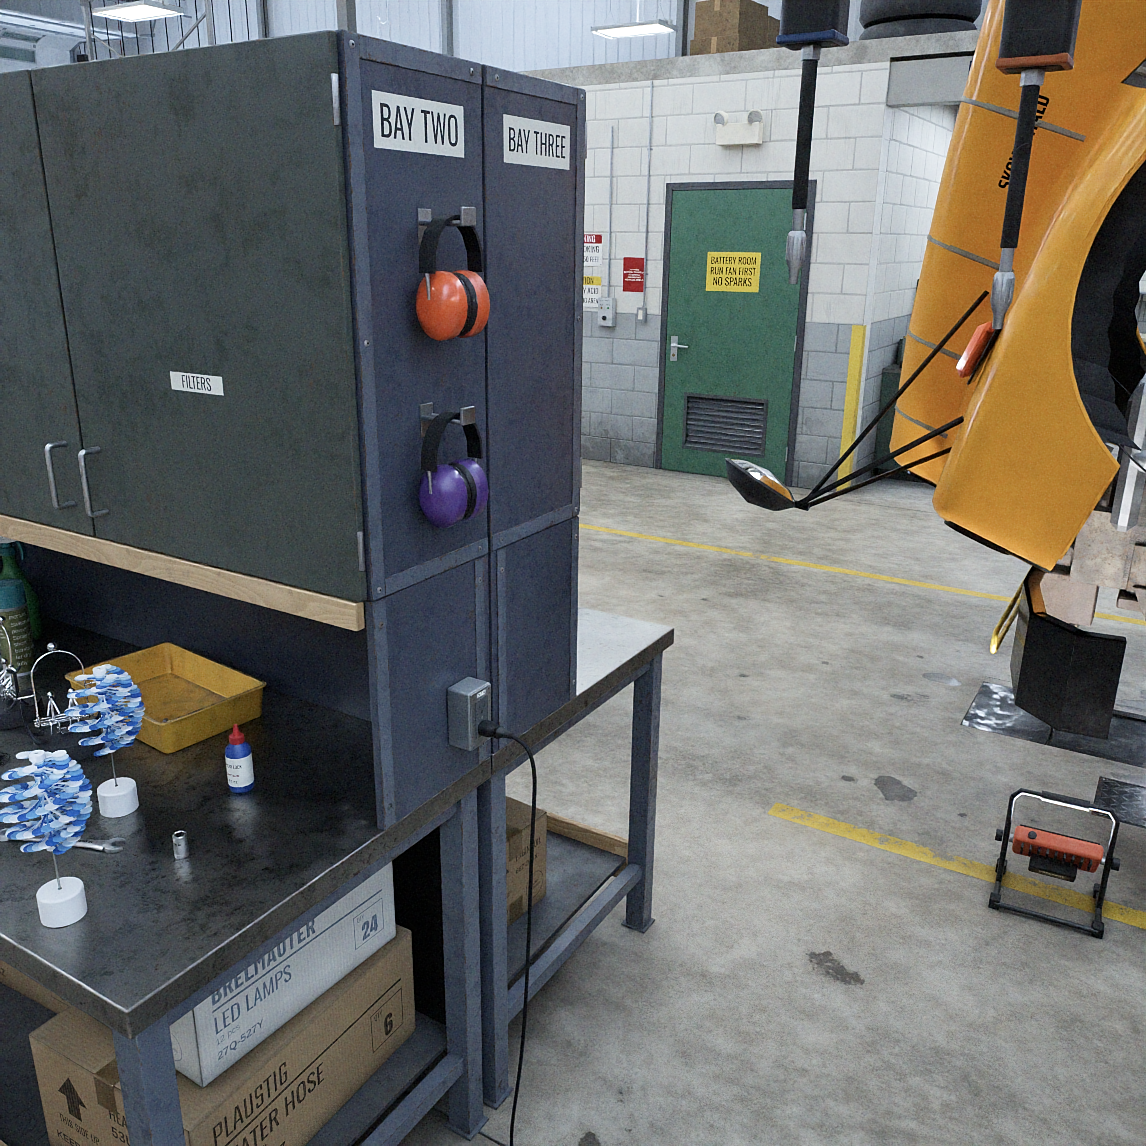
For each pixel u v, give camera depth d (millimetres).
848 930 2752
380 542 1507
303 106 1318
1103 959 2649
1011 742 3797
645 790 2612
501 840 2008
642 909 2722
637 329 8059
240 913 1439
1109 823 3271
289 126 1339
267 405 1500
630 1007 2469
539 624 1949
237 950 1401
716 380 7807
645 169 7674
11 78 1612
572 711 2128
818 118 6926
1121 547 3300
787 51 6917
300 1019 1791
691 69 7293
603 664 2293
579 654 2347
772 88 7034
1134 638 4809
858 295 7095
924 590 5447
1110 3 2517
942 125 8046
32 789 1326
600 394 8392
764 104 7091
